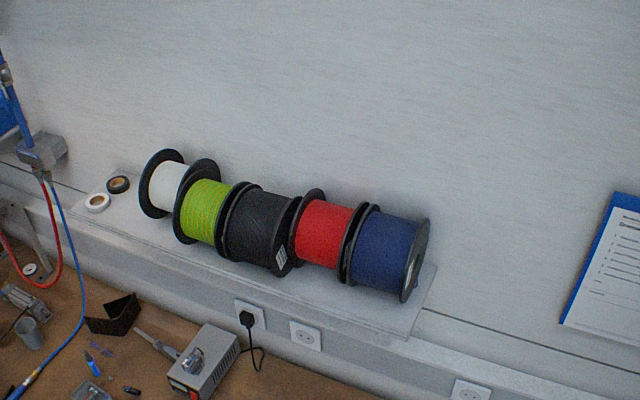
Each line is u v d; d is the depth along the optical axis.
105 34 1.072
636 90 0.675
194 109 1.091
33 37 1.187
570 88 0.721
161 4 0.959
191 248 1.117
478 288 1.041
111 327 1.569
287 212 0.970
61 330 1.616
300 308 1.302
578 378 1.067
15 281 1.781
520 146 0.816
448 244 1.007
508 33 0.717
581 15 0.653
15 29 1.200
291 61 0.913
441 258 1.037
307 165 1.046
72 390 1.448
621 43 0.648
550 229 0.881
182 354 1.447
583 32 0.665
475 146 0.853
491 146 0.840
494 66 0.756
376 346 1.222
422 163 0.922
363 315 0.969
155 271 1.477
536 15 0.682
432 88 0.826
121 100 1.179
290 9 0.850
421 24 0.768
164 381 1.475
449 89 0.813
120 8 1.009
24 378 1.474
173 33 0.990
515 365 1.131
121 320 1.566
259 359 1.528
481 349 1.148
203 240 1.058
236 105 1.033
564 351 1.045
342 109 0.928
